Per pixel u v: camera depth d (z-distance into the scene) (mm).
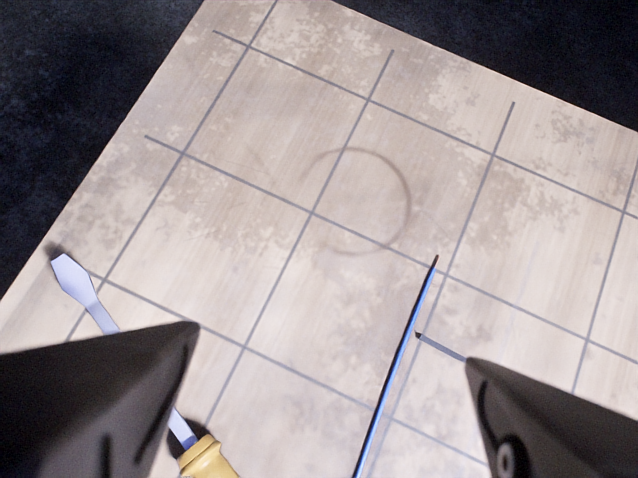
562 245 354
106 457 57
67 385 57
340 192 353
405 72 387
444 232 350
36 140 1289
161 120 359
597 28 1531
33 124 1301
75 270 303
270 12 393
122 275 324
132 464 65
